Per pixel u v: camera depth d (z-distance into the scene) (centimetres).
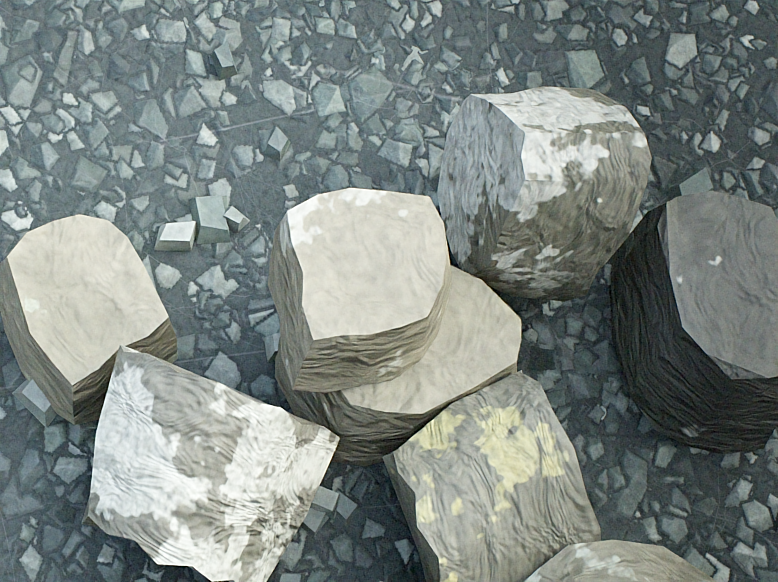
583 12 70.3
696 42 70.1
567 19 70.2
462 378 62.4
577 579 59.6
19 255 63.6
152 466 59.6
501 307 63.0
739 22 70.3
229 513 60.4
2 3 69.7
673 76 69.7
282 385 65.9
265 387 66.3
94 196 67.9
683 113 69.3
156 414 59.7
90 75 69.1
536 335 67.0
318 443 62.3
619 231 61.6
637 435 66.2
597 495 65.6
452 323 62.8
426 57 69.6
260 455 60.5
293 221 59.9
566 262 62.7
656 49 69.9
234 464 59.9
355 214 60.0
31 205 67.7
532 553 60.5
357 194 60.2
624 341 66.1
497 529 60.1
